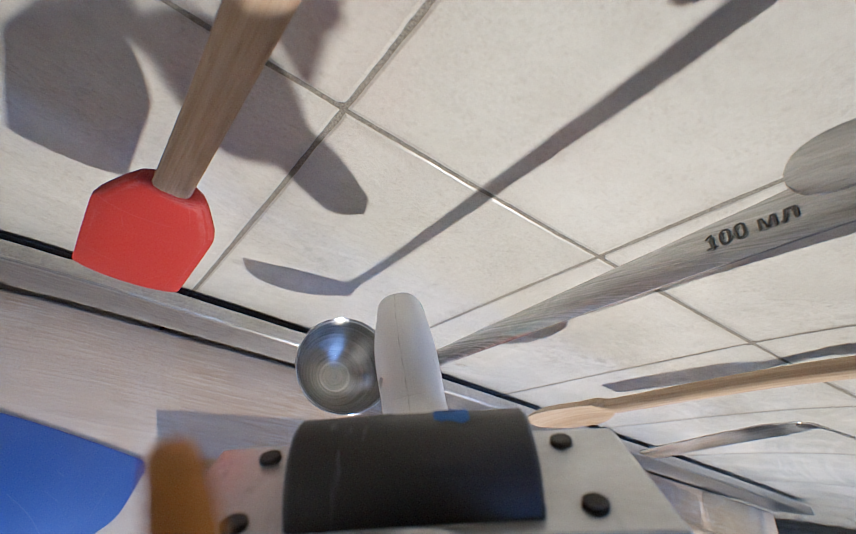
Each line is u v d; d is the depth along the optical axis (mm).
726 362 494
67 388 450
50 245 430
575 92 236
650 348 485
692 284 374
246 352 631
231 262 422
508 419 127
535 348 518
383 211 334
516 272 386
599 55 218
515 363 564
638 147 262
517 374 596
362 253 385
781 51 212
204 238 244
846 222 180
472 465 117
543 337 491
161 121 283
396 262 392
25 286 449
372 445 122
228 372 530
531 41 215
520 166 282
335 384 424
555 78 230
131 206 223
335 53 231
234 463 146
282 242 384
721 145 256
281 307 495
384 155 286
